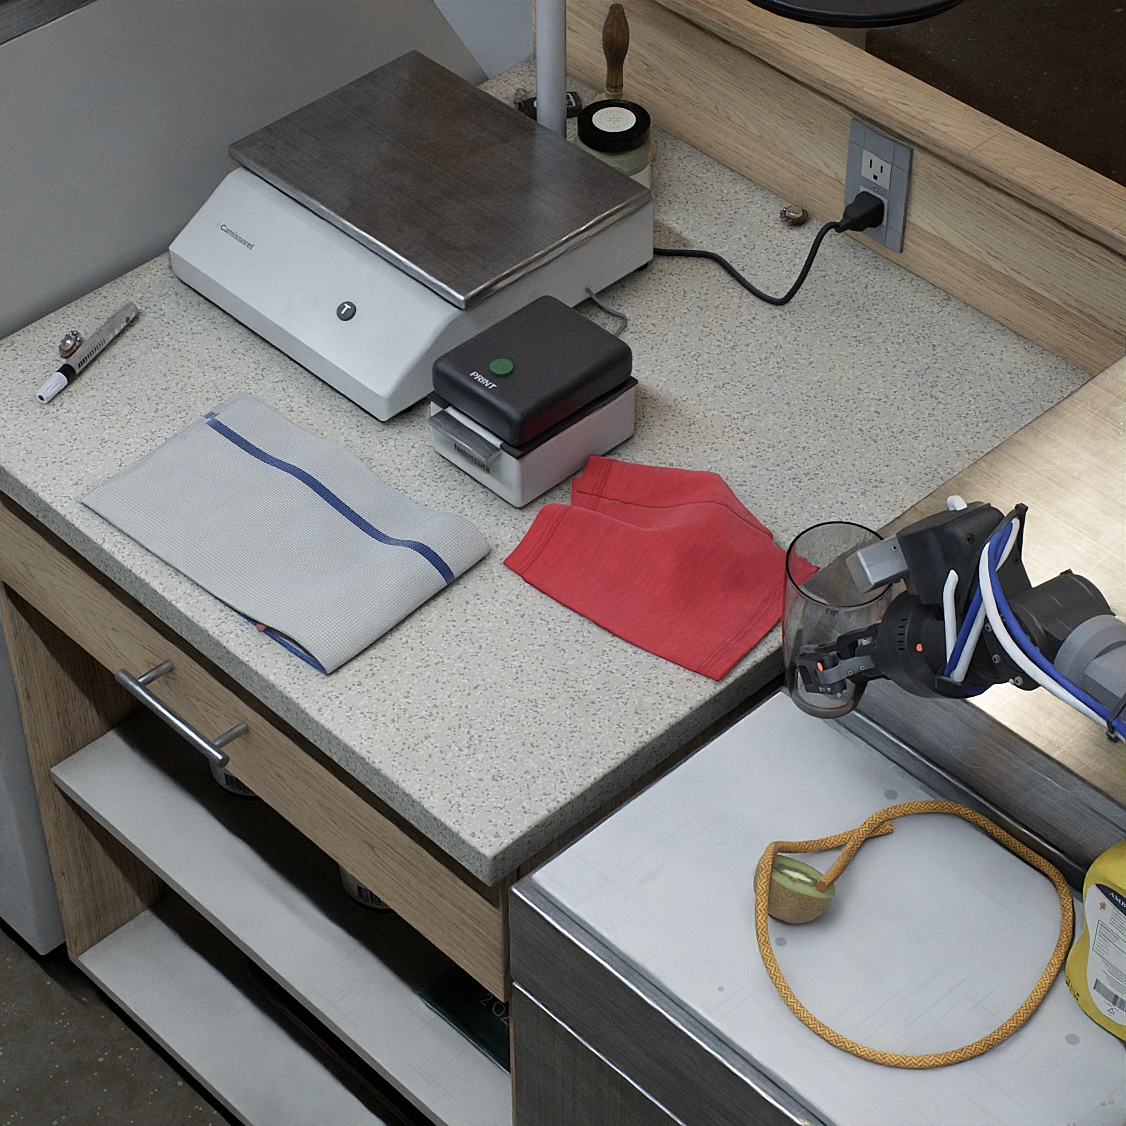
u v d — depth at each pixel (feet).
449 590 7.321
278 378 7.968
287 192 8.095
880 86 8.061
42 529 7.897
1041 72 14.439
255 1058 9.441
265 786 7.618
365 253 7.939
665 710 6.997
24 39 7.650
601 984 6.518
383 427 7.807
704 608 7.240
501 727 6.957
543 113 8.352
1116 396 7.430
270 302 7.980
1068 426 7.341
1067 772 6.451
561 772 6.844
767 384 7.936
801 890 6.400
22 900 9.682
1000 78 14.401
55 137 7.911
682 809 6.762
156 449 7.726
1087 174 7.735
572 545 7.361
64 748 9.124
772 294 8.242
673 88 8.720
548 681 7.074
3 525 8.102
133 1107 9.726
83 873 9.541
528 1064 7.044
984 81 14.382
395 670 7.105
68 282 8.237
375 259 7.918
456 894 7.048
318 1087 9.352
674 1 8.431
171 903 9.938
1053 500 7.128
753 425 7.805
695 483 7.514
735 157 8.660
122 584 7.485
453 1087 8.183
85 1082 9.805
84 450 7.741
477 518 7.527
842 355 8.031
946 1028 6.279
